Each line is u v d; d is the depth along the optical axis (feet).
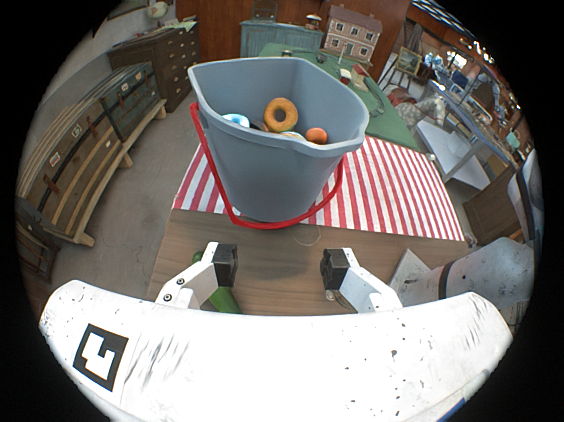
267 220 1.455
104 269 3.158
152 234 3.759
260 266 1.316
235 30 7.197
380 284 0.249
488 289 0.574
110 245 3.443
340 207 1.656
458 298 0.188
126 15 3.010
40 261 2.498
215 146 1.014
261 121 1.714
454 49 16.623
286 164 0.876
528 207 0.364
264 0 5.740
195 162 1.691
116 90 3.192
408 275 1.320
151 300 1.078
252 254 1.352
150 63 4.048
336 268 0.286
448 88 9.655
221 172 1.217
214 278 0.286
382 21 5.856
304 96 1.500
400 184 1.943
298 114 1.677
